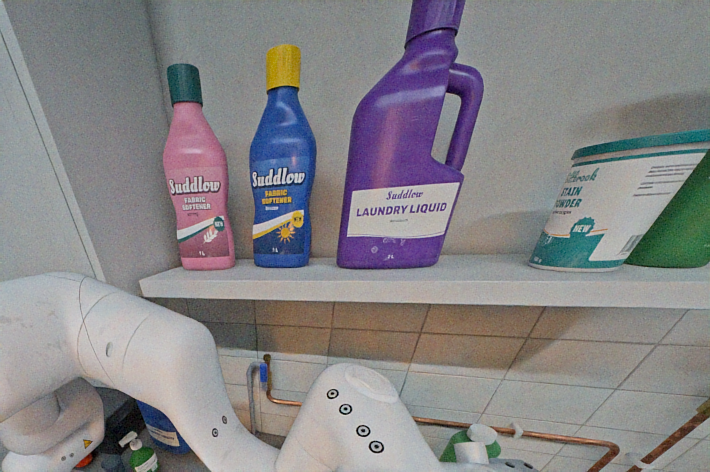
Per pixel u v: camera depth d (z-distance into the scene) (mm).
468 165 441
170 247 580
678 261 329
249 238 602
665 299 300
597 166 301
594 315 501
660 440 592
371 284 377
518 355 577
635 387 548
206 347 217
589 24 340
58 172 357
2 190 396
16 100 322
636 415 577
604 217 310
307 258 492
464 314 561
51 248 430
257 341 745
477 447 187
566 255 344
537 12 346
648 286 298
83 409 462
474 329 572
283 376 788
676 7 319
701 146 264
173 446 851
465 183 454
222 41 441
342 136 464
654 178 281
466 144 356
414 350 636
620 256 326
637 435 600
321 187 513
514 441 695
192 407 211
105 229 422
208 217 472
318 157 489
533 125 399
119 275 460
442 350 616
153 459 790
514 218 461
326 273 435
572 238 334
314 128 469
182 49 460
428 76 313
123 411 883
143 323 196
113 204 430
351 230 417
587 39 347
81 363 211
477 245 496
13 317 172
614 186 296
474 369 620
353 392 171
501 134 412
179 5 432
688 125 361
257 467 243
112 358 197
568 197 330
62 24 328
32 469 455
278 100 375
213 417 237
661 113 362
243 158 522
